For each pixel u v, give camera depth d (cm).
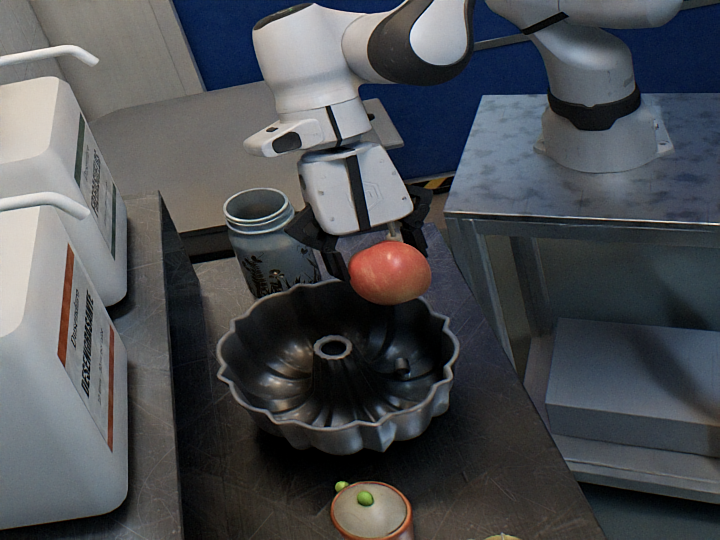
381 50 99.8
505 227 145.9
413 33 98.5
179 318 137.0
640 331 184.7
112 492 84.6
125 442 91.3
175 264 142.3
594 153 147.3
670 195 139.3
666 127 155.0
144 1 230.1
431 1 100.2
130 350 106.0
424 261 104.9
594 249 241.5
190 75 239.9
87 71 239.7
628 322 216.8
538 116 166.9
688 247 234.3
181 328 135.0
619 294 225.3
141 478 89.2
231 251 156.8
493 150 160.5
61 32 234.4
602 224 138.6
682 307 217.1
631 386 173.4
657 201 138.7
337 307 125.6
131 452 92.4
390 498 94.4
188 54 237.0
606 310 221.7
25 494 83.7
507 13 144.0
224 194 153.9
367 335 124.0
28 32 217.5
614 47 141.3
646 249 237.1
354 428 103.2
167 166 164.8
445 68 99.0
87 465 82.3
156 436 93.5
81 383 83.7
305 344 125.3
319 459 109.4
